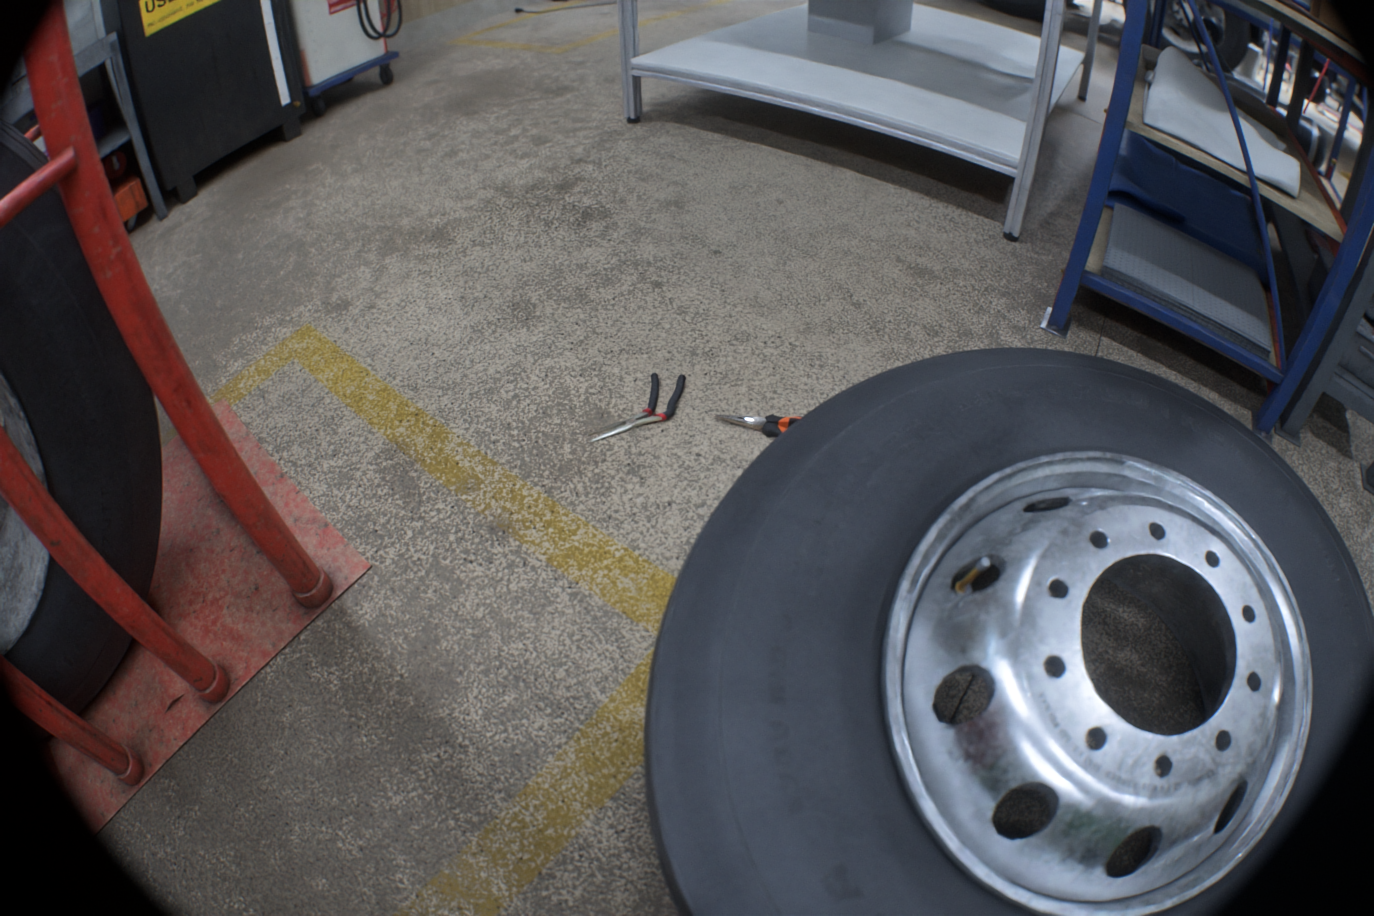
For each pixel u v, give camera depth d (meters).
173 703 0.726
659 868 0.648
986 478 0.751
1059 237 1.635
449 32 3.456
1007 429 0.795
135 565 0.736
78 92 0.365
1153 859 0.393
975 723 0.528
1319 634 0.515
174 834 0.568
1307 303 1.146
